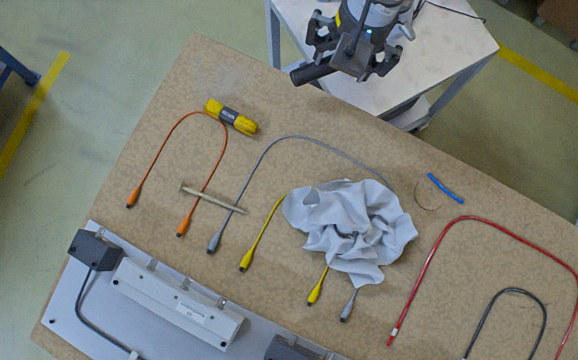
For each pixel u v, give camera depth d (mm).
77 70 1759
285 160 771
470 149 1673
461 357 698
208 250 733
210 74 804
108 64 1761
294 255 739
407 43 989
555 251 731
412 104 1427
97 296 715
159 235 748
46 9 1828
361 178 763
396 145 774
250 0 1810
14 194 1657
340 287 728
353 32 536
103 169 1673
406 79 971
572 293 714
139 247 744
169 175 768
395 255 717
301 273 733
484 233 741
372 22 532
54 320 706
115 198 761
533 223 743
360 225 705
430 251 737
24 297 1573
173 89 799
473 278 726
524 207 749
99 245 663
